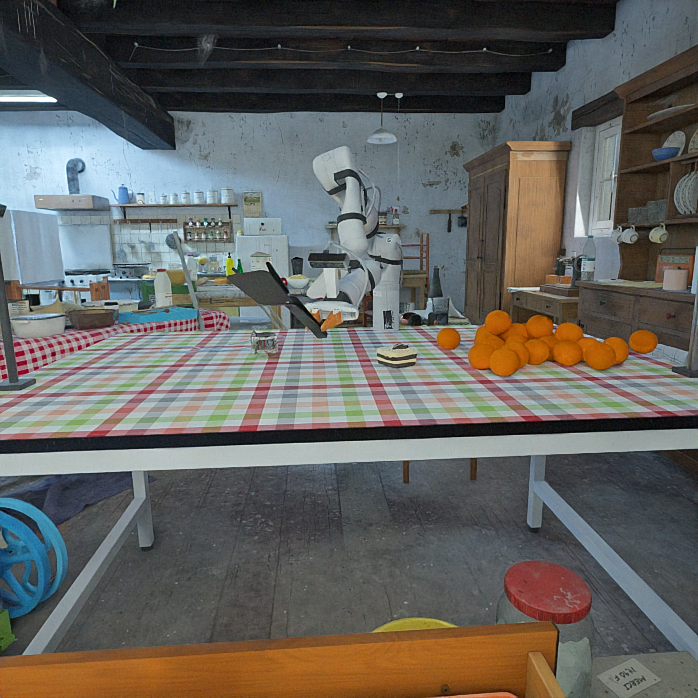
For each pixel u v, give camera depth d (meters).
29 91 4.725
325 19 3.485
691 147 2.854
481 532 2.008
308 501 2.272
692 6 2.887
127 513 1.751
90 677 0.375
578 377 1.117
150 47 4.065
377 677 0.393
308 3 3.461
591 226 4.193
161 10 3.396
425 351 1.412
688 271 2.564
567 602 0.711
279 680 0.387
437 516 2.131
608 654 1.404
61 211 5.817
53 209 5.595
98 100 3.851
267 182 5.917
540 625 0.402
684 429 0.879
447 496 2.300
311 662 0.386
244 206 5.939
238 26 3.464
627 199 3.201
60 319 2.163
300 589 1.687
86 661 0.373
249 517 2.143
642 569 1.768
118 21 3.391
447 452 0.857
